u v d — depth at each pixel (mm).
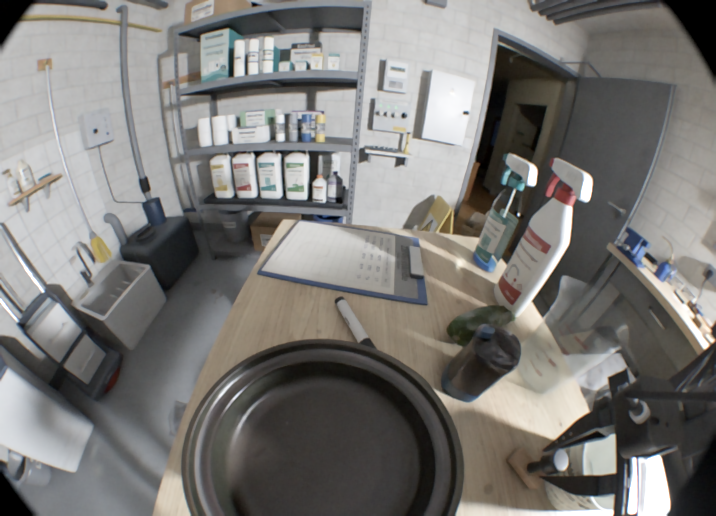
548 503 94
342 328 320
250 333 295
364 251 478
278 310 336
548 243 261
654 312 380
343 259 450
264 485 135
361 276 412
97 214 930
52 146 464
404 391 191
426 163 1619
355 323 308
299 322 322
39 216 479
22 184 314
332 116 1439
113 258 1116
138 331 984
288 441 176
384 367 212
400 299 371
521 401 217
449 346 300
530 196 2926
